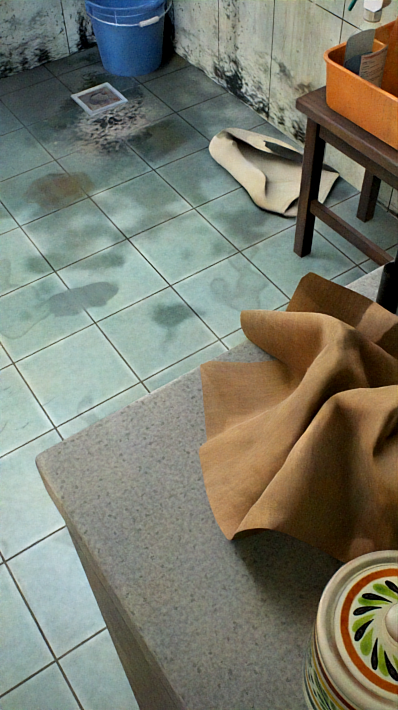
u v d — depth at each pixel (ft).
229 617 1.349
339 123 4.359
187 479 1.539
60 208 5.989
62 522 4.176
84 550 1.534
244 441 1.481
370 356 1.551
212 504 1.426
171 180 6.195
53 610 3.849
